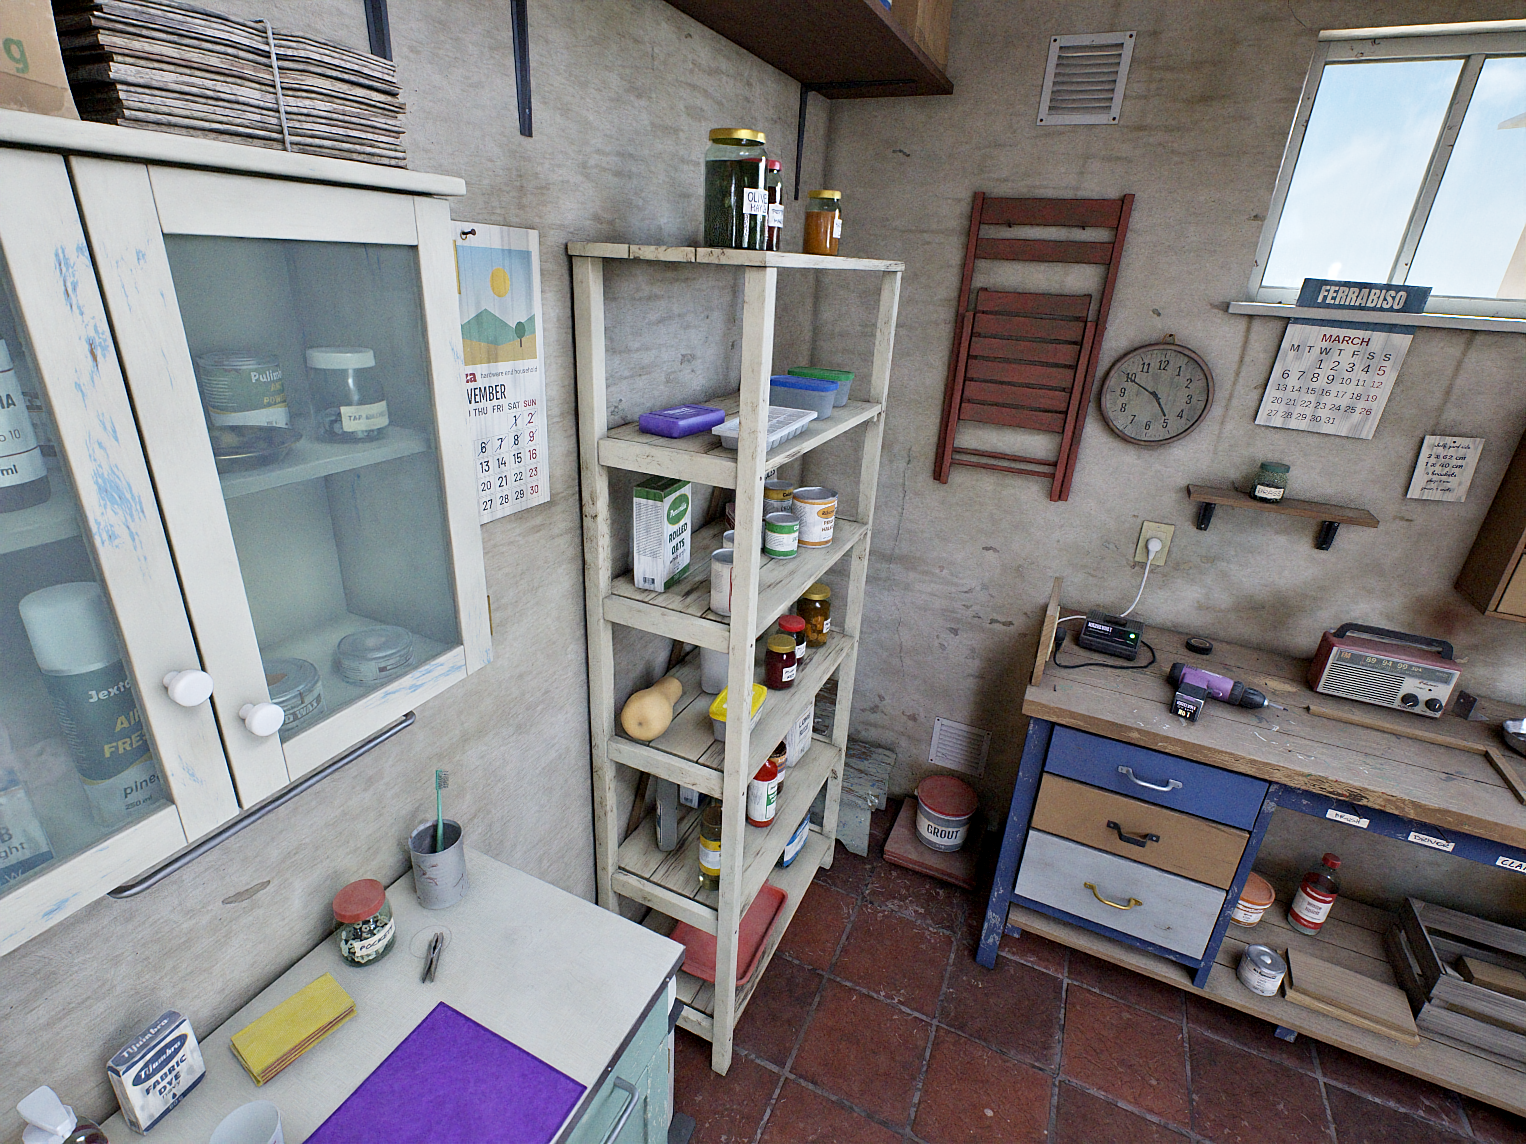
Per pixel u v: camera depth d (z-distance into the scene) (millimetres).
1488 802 1446
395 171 633
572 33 1119
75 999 769
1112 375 1917
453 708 1185
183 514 548
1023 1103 1727
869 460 1858
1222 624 2035
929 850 2395
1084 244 1869
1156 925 1780
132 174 479
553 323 1212
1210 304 1812
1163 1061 1837
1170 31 1679
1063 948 2130
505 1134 817
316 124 596
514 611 1271
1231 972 1851
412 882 1134
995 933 2007
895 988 1985
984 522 2224
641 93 1295
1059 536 2144
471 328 1053
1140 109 1747
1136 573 2087
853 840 2416
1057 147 1841
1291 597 1943
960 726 2478
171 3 504
